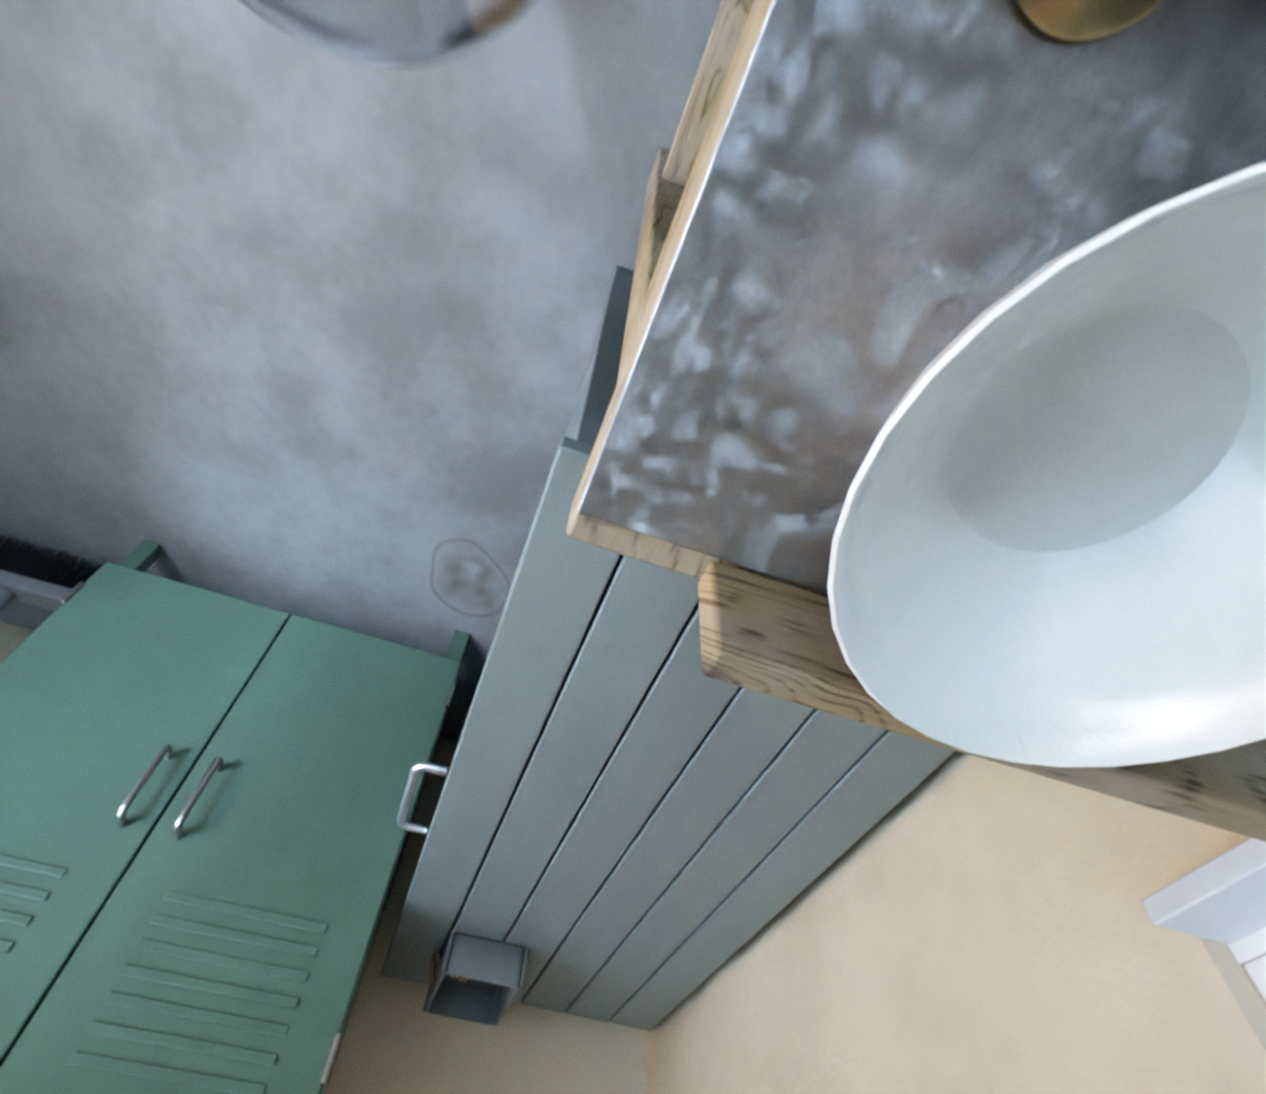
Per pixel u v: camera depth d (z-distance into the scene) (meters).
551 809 0.839
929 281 0.219
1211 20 0.176
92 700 1.053
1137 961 0.518
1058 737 0.257
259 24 0.837
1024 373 0.231
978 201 0.204
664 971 1.100
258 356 1.100
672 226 0.338
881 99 0.191
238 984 0.855
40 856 0.884
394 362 1.092
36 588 1.299
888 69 0.186
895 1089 0.704
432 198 0.943
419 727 1.210
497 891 0.973
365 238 0.980
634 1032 1.334
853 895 0.863
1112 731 0.255
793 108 0.193
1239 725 0.242
